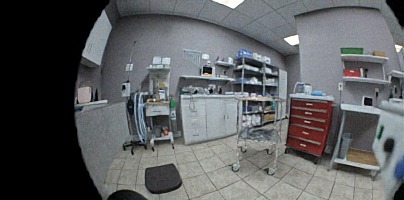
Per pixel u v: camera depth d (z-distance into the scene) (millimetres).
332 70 1324
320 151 1124
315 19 1326
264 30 2483
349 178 666
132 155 852
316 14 1271
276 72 3438
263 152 1639
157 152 1206
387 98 560
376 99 748
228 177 1030
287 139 1534
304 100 1294
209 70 2085
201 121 1765
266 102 3714
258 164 1312
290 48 3487
